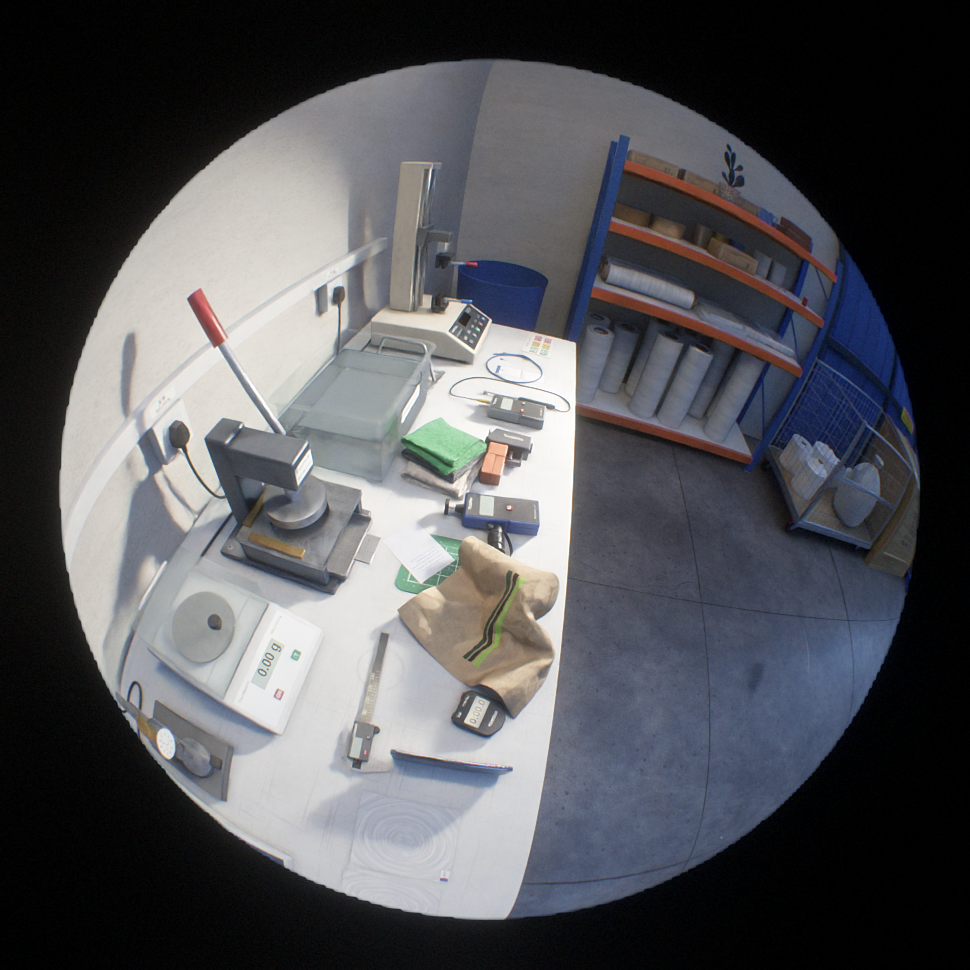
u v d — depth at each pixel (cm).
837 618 169.0
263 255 68.3
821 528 197.4
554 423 109.0
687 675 144.1
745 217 139.8
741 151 131.0
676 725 128.4
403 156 110.4
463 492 85.6
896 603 177.9
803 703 131.8
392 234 132.1
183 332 53.7
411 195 96.3
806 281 186.3
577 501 204.2
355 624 62.8
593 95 137.8
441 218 182.1
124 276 29.9
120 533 47.1
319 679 55.1
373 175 98.1
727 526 208.5
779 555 198.6
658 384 228.6
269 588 63.9
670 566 183.3
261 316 73.4
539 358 134.3
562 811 103.7
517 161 186.3
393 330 118.6
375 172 98.3
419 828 41.4
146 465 52.8
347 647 59.8
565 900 72.3
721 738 123.6
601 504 205.3
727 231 185.9
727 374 240.3
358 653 59.5
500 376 121.9
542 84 137.6
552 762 116.8
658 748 121.6
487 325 136.4
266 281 73.5
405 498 83.2
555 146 174.8
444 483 84.7
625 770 115.4
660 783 111.2
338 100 54.0
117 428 42.9
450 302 134.5
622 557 183.3
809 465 203.4
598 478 218.7
